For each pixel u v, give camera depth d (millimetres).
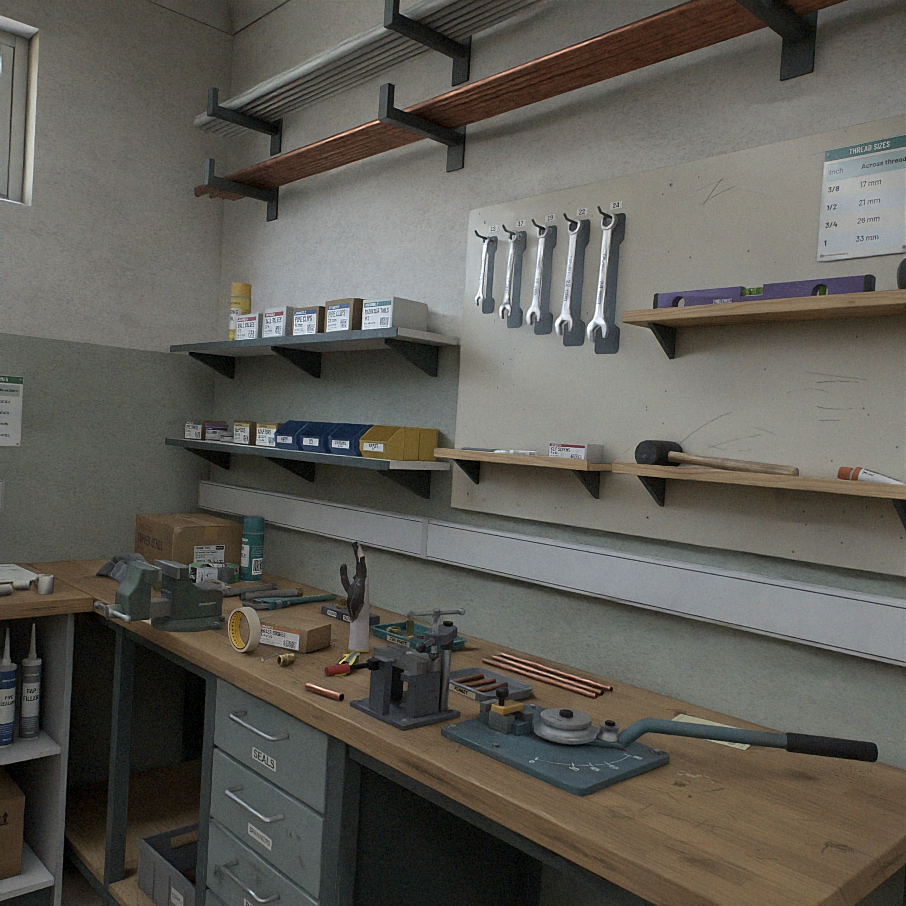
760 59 1576
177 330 3002
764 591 1503
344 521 2432
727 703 1593
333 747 1506
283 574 2737
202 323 3064
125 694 2221
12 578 2419
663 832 1083
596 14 1860
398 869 1635
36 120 2647
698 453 1617
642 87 1767
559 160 1928
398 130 2173
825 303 1343
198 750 3134
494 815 1173
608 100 1831
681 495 1642
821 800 1216
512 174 2034
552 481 1881
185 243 3001
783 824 1129
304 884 1559
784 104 1540
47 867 2333
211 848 1820
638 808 1150
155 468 2980
